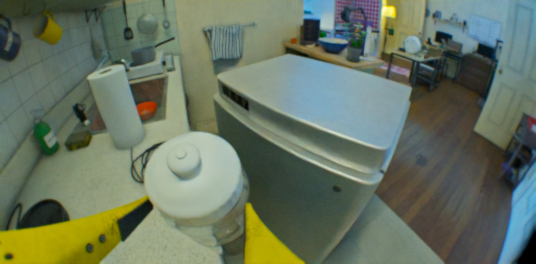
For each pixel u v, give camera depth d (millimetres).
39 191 284
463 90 2788
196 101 1815
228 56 1682
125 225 78
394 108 520
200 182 98
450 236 675
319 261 688
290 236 717
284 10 1748
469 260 436
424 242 735
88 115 665
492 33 2066
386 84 694
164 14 1325
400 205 1060
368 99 583
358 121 473
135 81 1025
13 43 210
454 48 3084
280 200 654
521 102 825
